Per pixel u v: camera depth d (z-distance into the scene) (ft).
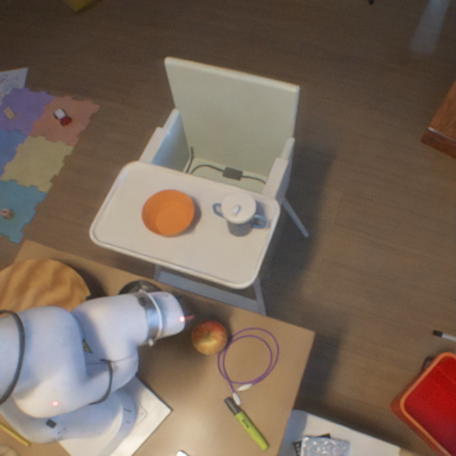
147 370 2.573
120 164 5.954
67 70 6.615
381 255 5.458
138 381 2.499
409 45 6.756
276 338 2.635
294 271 5.389
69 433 1.733
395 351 5.043
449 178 5.854
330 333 5.121
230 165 3.769
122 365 1.532
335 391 4.893
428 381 4.843
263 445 2.375
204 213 2.887
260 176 3.756
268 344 2.623
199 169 3.785
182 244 2.810
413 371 4.962
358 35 6.827
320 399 4.865
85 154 6.023
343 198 5.741
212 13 7.031
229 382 2.523
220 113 3.105
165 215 2.862
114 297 1.592
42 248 2.851
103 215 2.883
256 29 6.875
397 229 5.583
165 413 2.438
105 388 1.432
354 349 5.055
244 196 2.593
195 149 3.696
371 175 5.866
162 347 2.620
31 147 6.049
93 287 2.753
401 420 4.770
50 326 1.218
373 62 6.608
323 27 6.891
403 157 5.970
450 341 5.078
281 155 3.080
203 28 6.896
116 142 6.087
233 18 6.978
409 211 5.674
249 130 3.194
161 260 2.730
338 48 6.714
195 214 2.884
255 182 3.735
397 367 4.980
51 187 5.841
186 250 2.795
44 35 6.937
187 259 2.774
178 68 2.770
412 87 6.428
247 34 6.833
